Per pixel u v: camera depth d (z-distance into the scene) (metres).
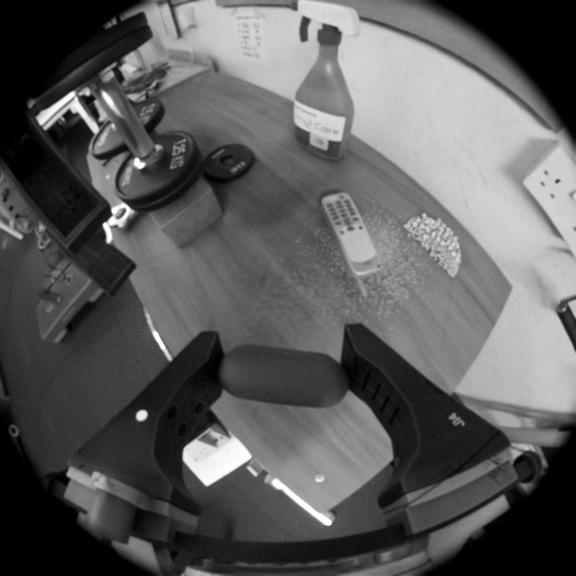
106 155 0.272
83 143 1.837
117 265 0.114
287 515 0.841
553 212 0.168
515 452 0.561
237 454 0.570
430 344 0.283
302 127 0.339
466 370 0.268
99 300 1.198
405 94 0.281
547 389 0.324
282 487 0.397
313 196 0.355
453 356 0.276
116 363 1.100
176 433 0.071
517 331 0.376
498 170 0.241
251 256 0.328
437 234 0.322
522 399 0.436
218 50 0.497
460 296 0.301
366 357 0.087
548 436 0.282
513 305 0.359
